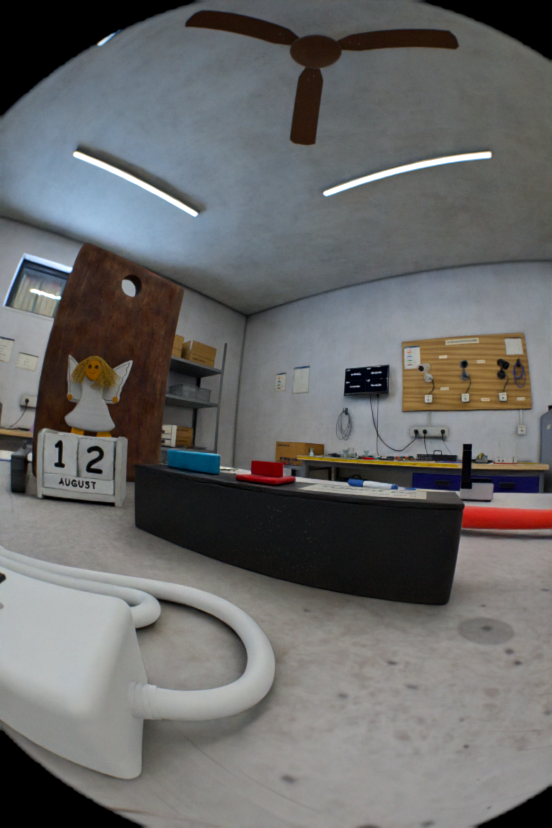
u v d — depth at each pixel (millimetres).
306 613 124
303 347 3163
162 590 112
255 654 75
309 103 745
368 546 145
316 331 3089
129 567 142
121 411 436
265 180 1498
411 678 72
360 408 2707
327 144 1177
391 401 2542
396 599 135
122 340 429
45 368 308
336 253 2352
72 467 250
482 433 2066
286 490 167
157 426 505
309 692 68
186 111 826
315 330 3098
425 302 2429
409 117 880
